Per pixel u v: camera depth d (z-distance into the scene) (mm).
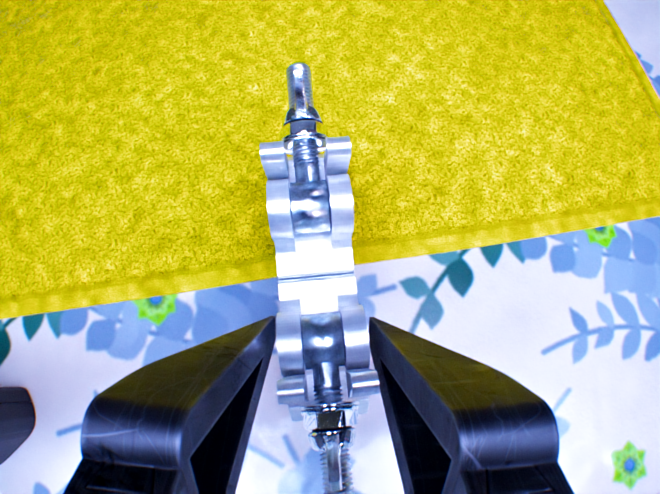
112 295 215
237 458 100
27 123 246
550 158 252
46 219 226
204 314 218
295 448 200
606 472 199
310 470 197
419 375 88
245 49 268
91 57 264
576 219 240
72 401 200
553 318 225
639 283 233
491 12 289
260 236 229
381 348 124
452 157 249
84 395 202
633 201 246
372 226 233
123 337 212
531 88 268
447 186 242
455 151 250
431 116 257
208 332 215
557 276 232
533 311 226
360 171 243
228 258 224
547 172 249
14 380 201
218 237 227
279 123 251
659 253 240
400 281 228
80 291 215
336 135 250
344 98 258
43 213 227
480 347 219
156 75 260
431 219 236
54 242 222
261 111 253
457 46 276
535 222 238
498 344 219
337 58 268
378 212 236
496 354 218
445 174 245
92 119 248
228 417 107
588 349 220
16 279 215
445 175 245
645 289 232
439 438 76
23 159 238
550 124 260
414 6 287
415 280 229
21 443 189
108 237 225
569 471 199
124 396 70
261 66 264
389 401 115
